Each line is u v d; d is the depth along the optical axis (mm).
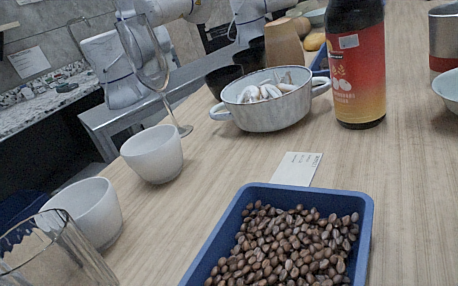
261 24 1483
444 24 360
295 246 233
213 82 576
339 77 357
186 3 797
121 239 334
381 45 329
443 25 362
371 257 228
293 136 421
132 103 1165
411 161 307
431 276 203
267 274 218
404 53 570
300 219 258
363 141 362
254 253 242
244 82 521
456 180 268
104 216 305
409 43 609
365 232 209
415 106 396
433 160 299
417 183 279
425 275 205
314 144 388
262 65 678
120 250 318
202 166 422
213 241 247
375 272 217
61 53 1970
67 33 2007
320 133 407
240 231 279
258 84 490
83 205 361
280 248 236
